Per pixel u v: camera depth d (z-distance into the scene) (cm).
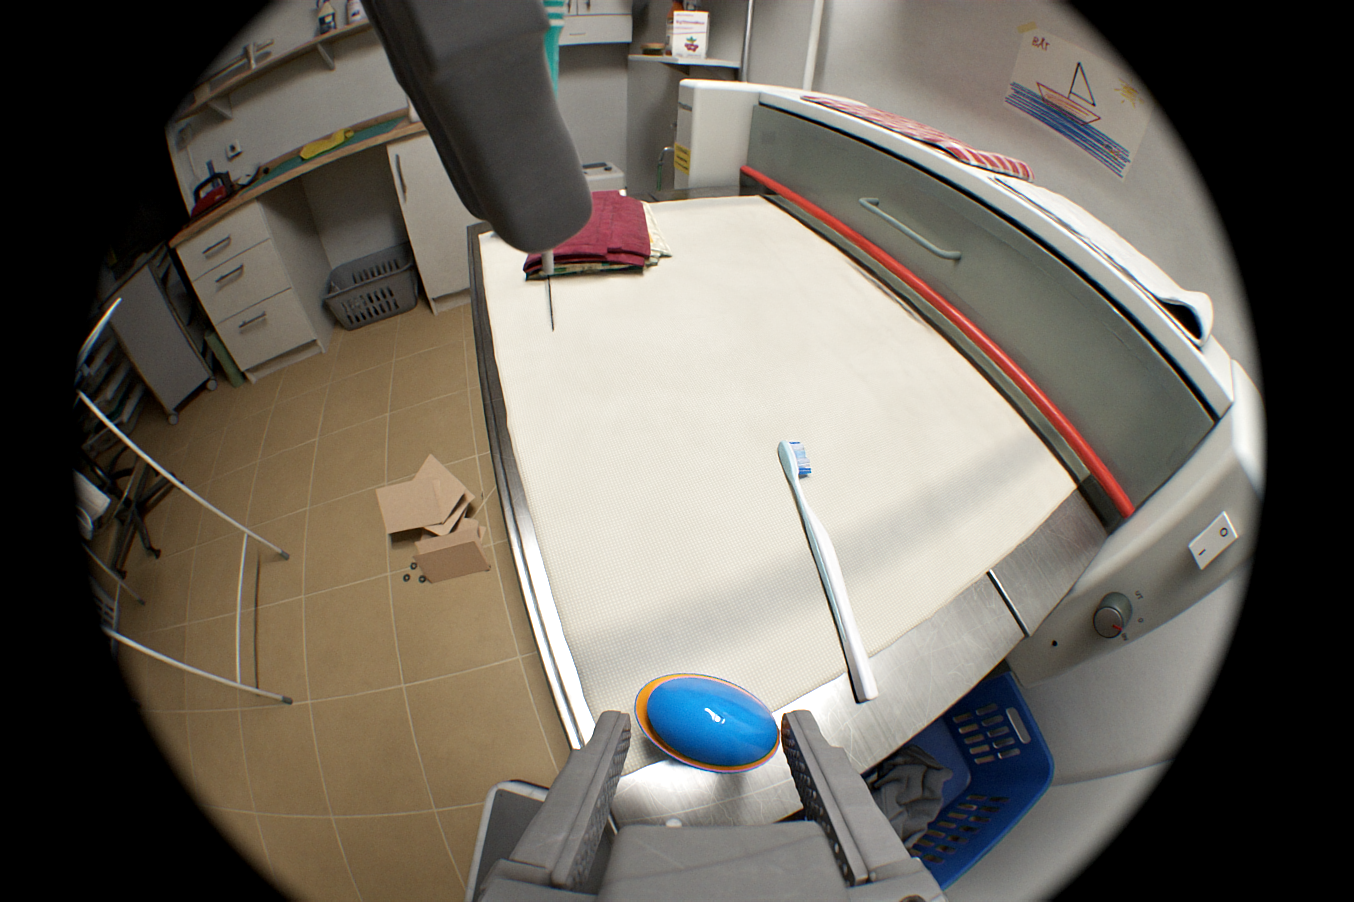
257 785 55.9
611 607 24.7
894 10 49.3
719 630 24.0
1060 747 54.9
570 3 115.7
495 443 32.3
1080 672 53.2
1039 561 26.5
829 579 24.9
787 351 40.2
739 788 18.3
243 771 56.7
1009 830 44.6
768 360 39.2
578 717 20.6
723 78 110.2
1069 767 50.9
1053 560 26.5
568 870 6.2
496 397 35.4
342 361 162.9
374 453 131.9
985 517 29.0
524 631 100.0
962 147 36.8
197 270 100.2
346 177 152.4
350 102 125.2
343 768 68.7
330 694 80.7
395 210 179.4
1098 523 28.5
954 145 36.7
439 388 152.6
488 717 85.1
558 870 6.1
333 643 89.9
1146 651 38.2
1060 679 58.1
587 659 22.6
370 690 84.1
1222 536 10.9
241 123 96.6
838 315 44.9
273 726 69.6
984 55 40.2
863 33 59.4
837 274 51.1
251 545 103.5
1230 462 10.6
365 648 91.0
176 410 141.0
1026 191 30.1
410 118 117.8
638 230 49.5
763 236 57.0
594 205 51.4
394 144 117.8
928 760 71.0
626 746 13.8
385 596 101.3
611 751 12.0
